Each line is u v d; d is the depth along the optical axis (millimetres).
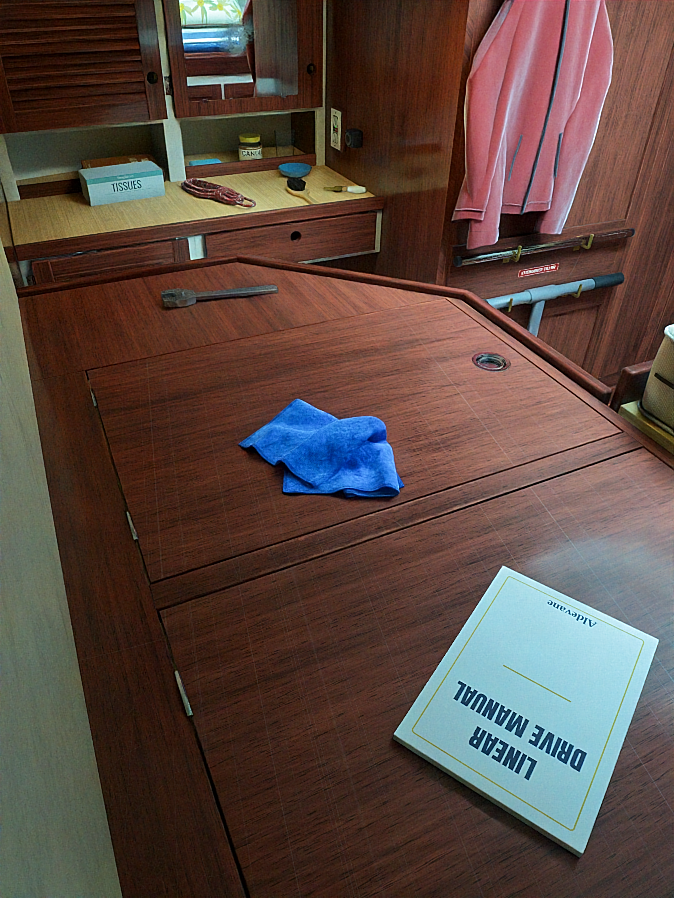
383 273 2010
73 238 1577
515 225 1751
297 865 422
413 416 834
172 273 1180
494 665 537
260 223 1761
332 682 531
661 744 492
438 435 803
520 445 789
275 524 675
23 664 312
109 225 1691
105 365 921
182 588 606
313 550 647
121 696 517
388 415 835
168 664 542
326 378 903
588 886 414
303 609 590
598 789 456
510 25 1324
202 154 2280
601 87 1494
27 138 1976
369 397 867
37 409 832
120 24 1695
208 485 722
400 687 529
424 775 472
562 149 1549
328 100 2050
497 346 984
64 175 2058
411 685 530
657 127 1749
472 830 442
